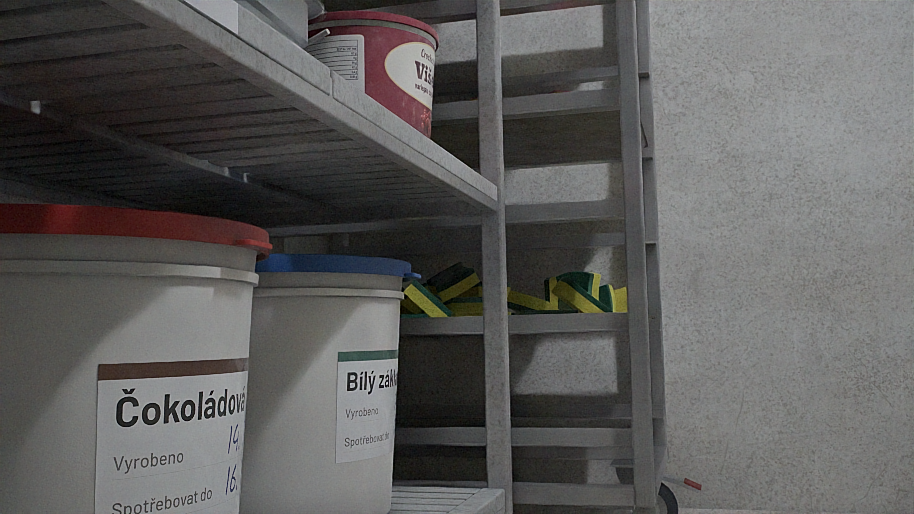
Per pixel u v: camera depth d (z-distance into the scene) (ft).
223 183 3.291
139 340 1.862
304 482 2.868
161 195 3.515
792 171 5.358
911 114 5.210
